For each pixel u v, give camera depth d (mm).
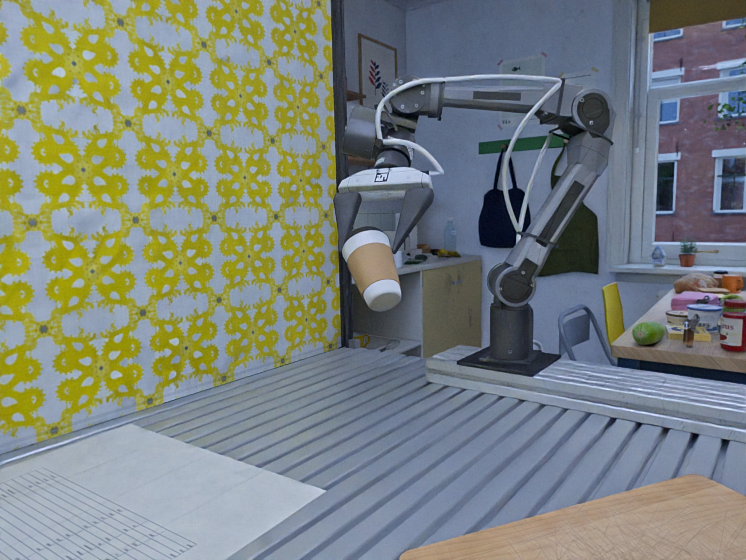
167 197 837
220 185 914
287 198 1037
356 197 792
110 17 752
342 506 537
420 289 3103
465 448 662
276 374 1003
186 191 863
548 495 560
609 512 474
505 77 794
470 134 3712
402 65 3891
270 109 990
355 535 488
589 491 563
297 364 1056
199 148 877
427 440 689
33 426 705
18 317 684
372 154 844
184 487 581
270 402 843
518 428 722
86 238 744
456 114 3755
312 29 1062
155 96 812
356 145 833
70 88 716
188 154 862
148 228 816
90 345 757
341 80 1109
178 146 847
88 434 735
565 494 549
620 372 819
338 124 1127
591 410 763
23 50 670
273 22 983
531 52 3411
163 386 851
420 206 746
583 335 2372
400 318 3207
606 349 2377
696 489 509
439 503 538
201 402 850
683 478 531
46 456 666
